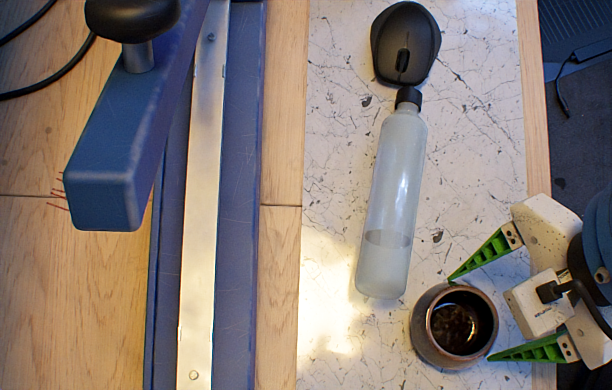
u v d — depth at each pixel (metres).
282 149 0.686
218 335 0.581
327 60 0.708
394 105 0.697
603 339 0.479
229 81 0.635
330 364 0.636
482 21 0.722
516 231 0.528
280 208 0.672
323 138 0.688
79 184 0.289
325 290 0.652
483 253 0.582
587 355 0.495
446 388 0.632
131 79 0.350
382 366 0.636
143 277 0.654
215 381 0.571
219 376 0.572
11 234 0.662
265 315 0.647
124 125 0.316
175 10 0.335
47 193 0.672
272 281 0.655
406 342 0.642
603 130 1.653
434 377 0.634
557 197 1.610
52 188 0.674
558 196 1.611
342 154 0.684
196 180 0.602
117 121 0.319
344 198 0.674
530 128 0.695
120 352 0.637
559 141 1.644
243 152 0.619
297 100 0.699
